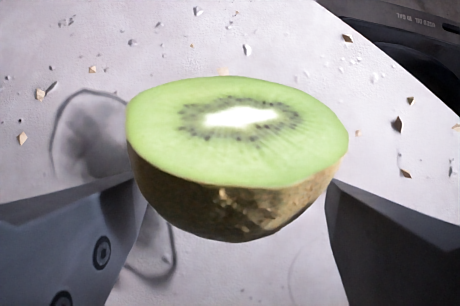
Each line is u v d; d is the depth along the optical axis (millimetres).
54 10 247
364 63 246
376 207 70
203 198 69
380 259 66
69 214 62
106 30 245
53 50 240
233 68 241
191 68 240
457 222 225
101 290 75
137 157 71
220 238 81
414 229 56
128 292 209
